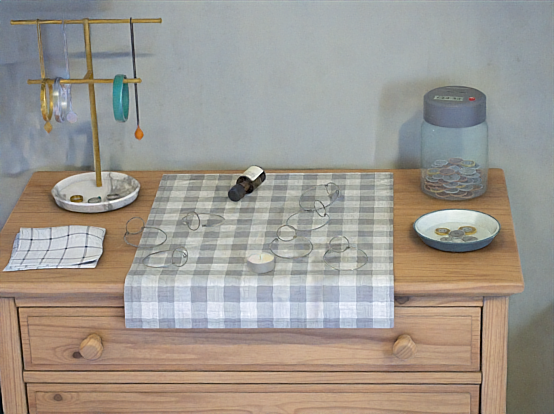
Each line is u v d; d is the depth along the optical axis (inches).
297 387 91.67
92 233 93.60
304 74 102.37
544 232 105.65
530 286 107.24
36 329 91.09
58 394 92.67
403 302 89.08
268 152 104.61
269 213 97.28
